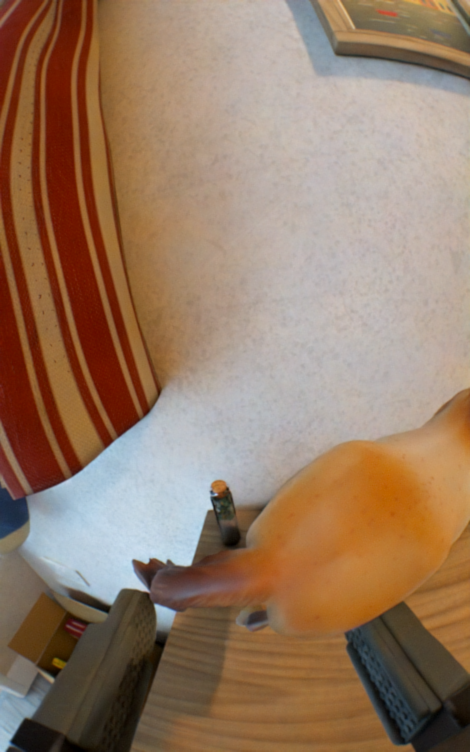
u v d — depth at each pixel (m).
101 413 0.196
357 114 0.168
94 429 0.187
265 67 0.162
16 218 0.123
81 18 0.102
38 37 0.080
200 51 0.160
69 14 0.092
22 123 0.109
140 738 0.057
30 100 0.110
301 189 0.203
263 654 0.134
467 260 0.193
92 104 0.157
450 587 0.137
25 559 0.611
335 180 0.195
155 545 0.389
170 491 0.335
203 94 0.181
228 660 0.131
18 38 0.060
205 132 0.196
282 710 0.084
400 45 0.106
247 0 0.122
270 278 0.233
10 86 0.080
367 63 0.141
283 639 0.144
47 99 0.126
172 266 0.242
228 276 0.238
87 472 0.354
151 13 0.136
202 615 0.175
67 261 0.173
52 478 0.148
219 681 0.113
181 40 0.155
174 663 0.129
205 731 0.070
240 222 0.221
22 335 0.133
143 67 0.171
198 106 0.186
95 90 0.157
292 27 0.135
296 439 0.280
